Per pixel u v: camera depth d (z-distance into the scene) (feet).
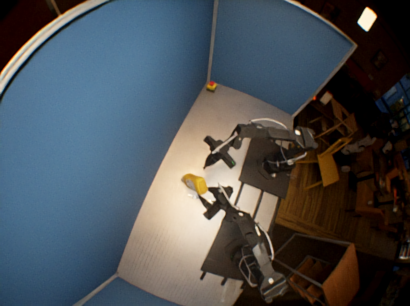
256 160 2.940
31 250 0.416
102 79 0.779
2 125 0.193
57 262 0.695
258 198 2.781
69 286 0.804
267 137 1.503
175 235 2.601
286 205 5.291
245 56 2.454
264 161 2.811
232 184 2.886
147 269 2.368
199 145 3.115
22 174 0.393
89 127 0.883
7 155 0.265
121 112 1.187
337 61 1.246
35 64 0.244
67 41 0.338
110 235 1.751
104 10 0.375
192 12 1.166
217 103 3.443
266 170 2.820
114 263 2.106
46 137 0.530
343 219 4.898
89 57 0.560
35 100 0.359
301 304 3.590
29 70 0.228
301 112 6.707
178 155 3.050
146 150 2.064
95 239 1.369
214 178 2.920
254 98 3.534
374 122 5.363
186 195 2.823
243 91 3.530
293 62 1.979
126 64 0.914
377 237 3.914
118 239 2.067
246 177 2.839
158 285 2.261
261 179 2.827
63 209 0.807
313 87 2.207
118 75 0.907
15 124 0.279
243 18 1.568
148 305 1.745
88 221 1.184
